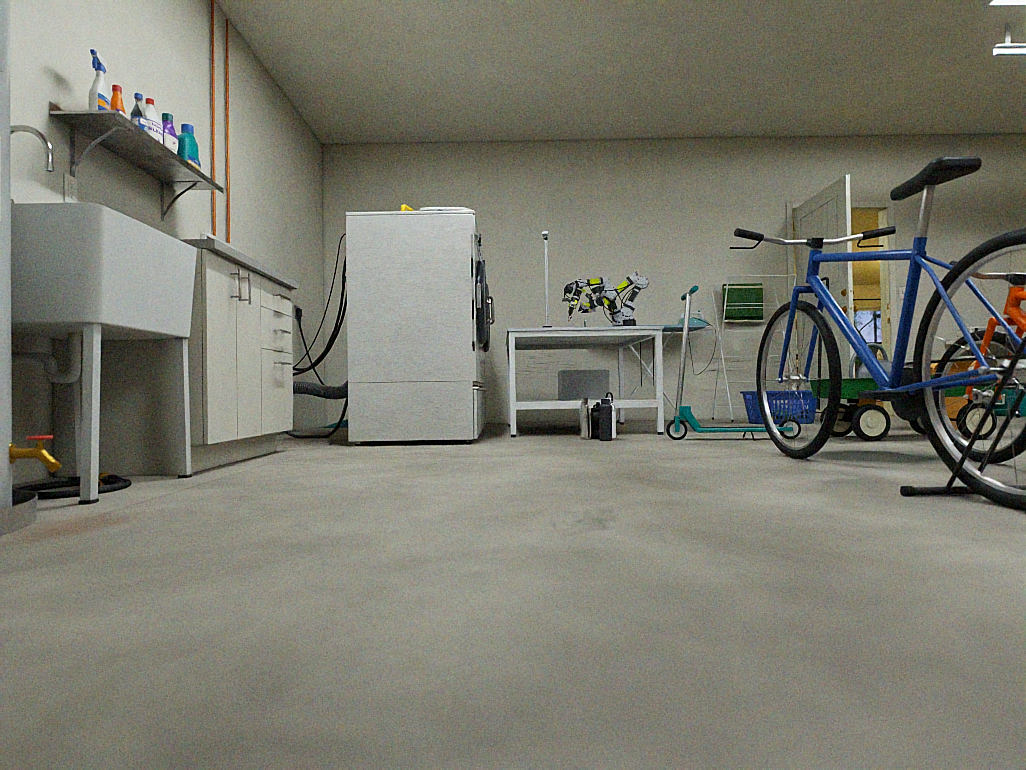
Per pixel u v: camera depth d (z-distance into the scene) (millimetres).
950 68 4475
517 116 5149
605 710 542
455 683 597
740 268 5631
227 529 1305
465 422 3314
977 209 5640
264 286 2783
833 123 5385
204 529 1309
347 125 5266
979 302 5627
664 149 5647
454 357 3319
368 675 617
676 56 4258
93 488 1659
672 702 554
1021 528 1192
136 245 1824
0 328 1315
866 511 1380
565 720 527
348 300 3324
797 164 5645
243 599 854
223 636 723
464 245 3328
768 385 5616
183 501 1665
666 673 611
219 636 724
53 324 1693
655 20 3838
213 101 3482
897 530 1194
